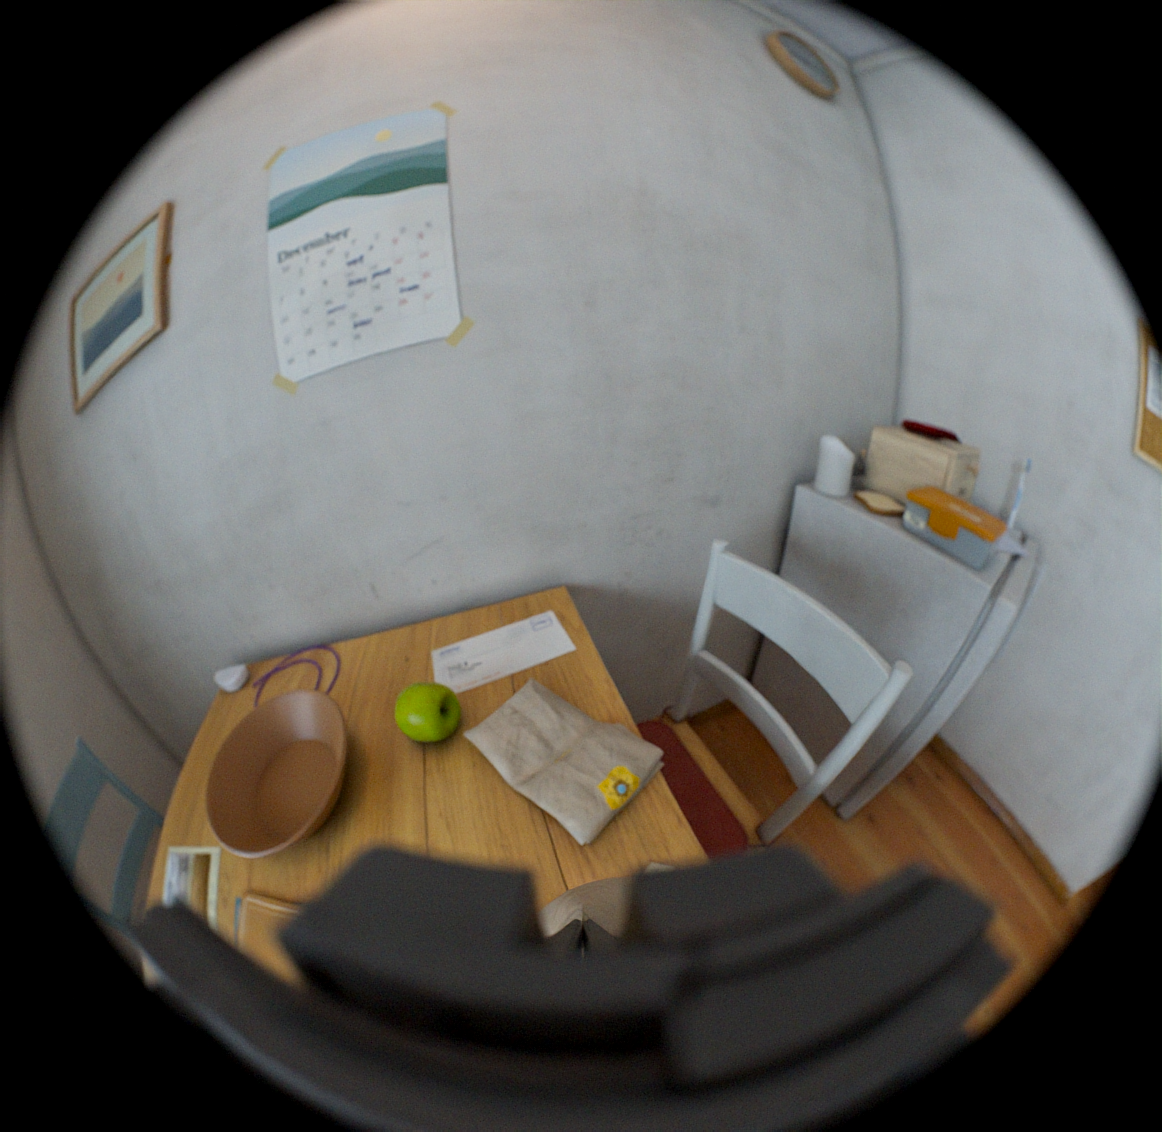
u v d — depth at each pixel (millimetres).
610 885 130
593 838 259
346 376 390
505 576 637
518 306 429
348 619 564
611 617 770
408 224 307
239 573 439
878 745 587
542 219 365
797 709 882
